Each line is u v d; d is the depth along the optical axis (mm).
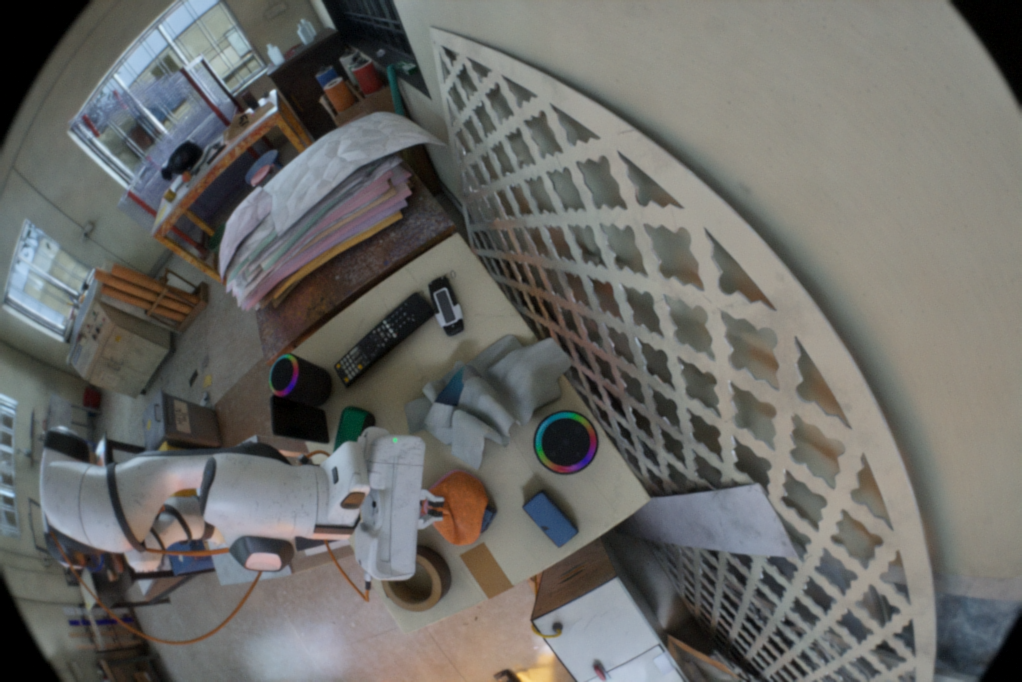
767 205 234
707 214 281
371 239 729
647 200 396
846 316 210
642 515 840
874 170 117
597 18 227
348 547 892
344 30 1363
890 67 54
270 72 1152
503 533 489
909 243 118
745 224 247
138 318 1465
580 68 312
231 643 1107
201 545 966
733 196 266
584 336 732
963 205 59
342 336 635
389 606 467
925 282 116
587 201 454
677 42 186
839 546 254
